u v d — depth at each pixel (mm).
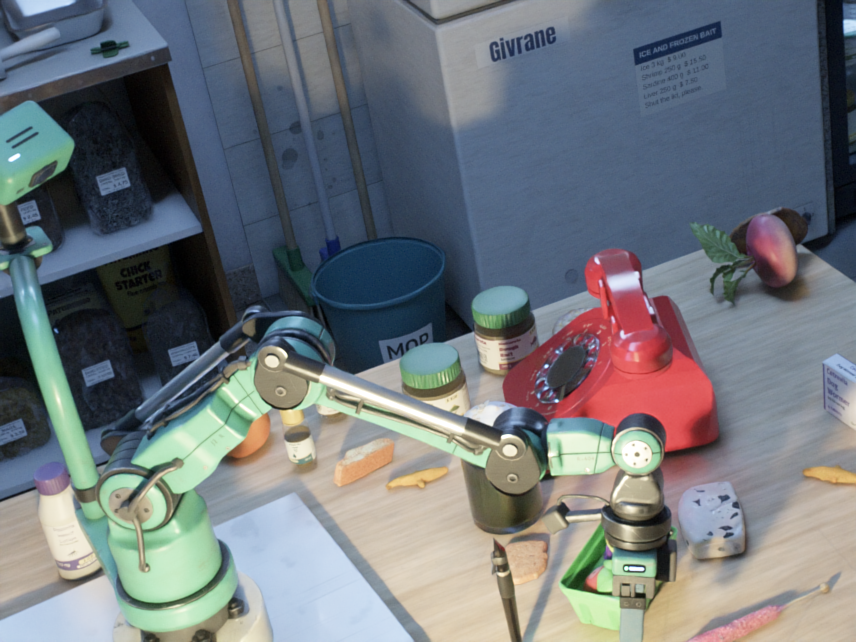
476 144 3210
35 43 2920
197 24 3574
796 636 1446
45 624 1618
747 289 1956
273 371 1289
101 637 1587
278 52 3673
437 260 3469
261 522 1702
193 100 3661
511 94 3191
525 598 1550
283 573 1623
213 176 3758
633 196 3403
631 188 3393
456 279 3523
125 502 1404
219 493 1781
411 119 3434
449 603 1563
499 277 3365
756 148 3468
